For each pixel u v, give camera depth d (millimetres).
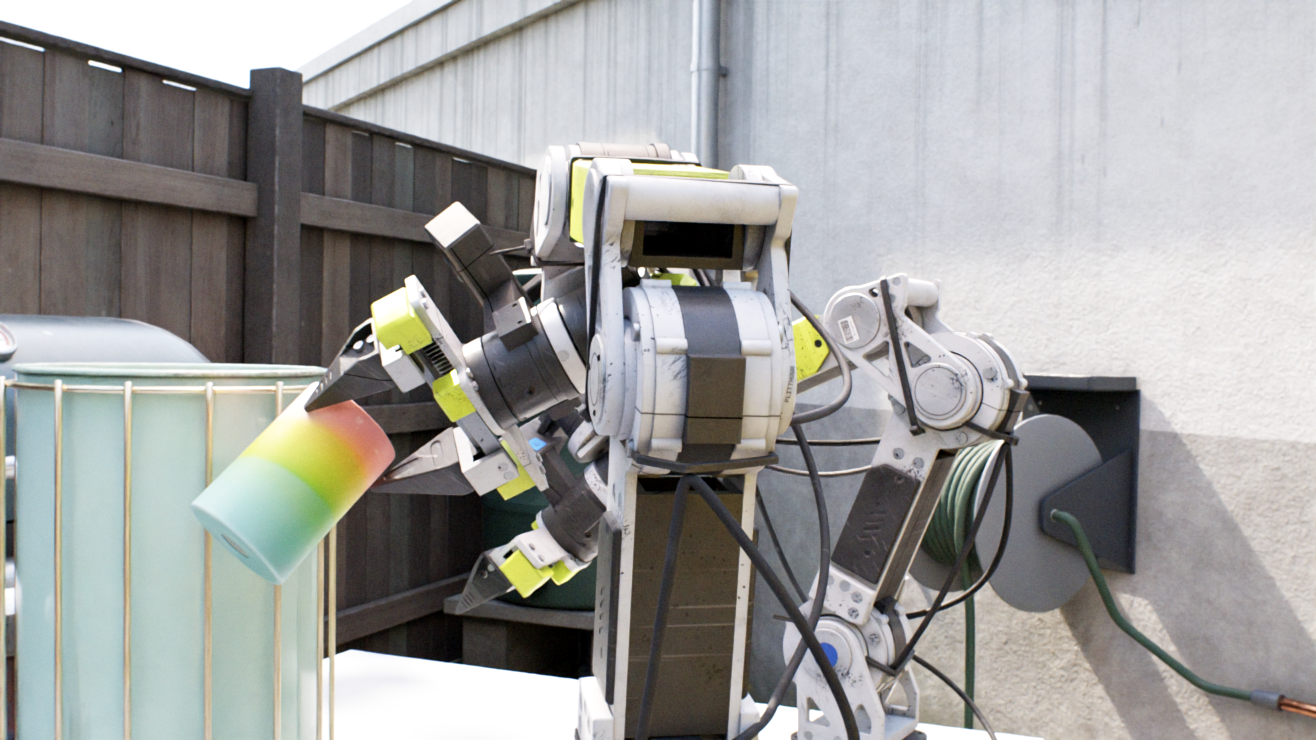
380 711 1251
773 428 505
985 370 822
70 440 772
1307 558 2219
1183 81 2435
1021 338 2777
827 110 3331
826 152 3334
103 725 772
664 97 3995
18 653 812
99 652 771
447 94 5438
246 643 802
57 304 2397
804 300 3409
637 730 506
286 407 824
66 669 776
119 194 2483
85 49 2416
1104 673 2585
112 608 770
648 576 533
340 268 3214
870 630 866
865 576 864
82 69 2434
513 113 4898
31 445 790
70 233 2421
